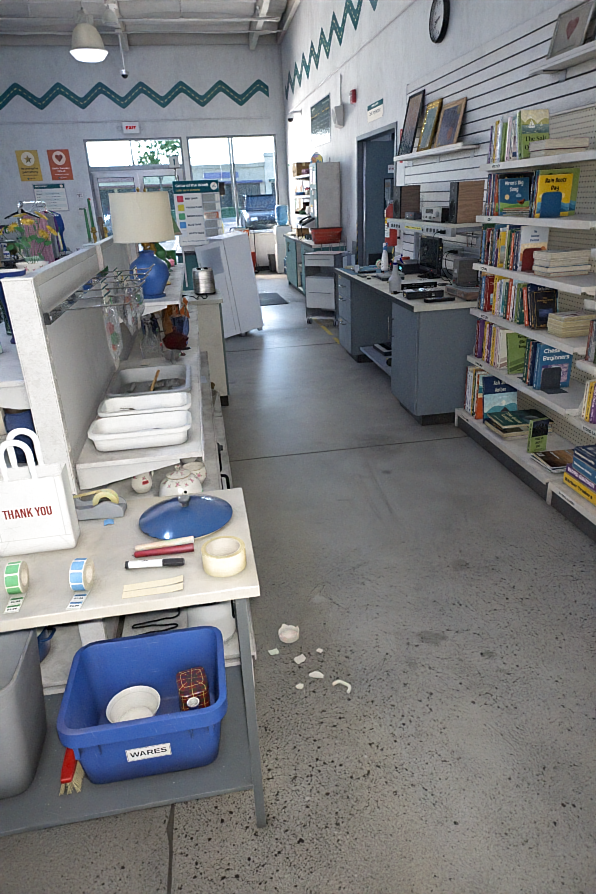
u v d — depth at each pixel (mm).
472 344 4174
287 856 1581
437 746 1863
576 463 2974
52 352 1706
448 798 1708
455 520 3107
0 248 12592
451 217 4381
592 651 2209
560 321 3089
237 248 7076
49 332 1697
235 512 1654
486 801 1696
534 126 3260
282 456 3969
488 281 3784
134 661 1822
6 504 1453
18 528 1479
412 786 1745
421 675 2133
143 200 2652
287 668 2192
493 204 3622
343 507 3288
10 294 1518
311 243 8893
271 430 4420
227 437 4331
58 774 1651
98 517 1652
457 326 4110
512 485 3440
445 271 5195
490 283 3791
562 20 3363
